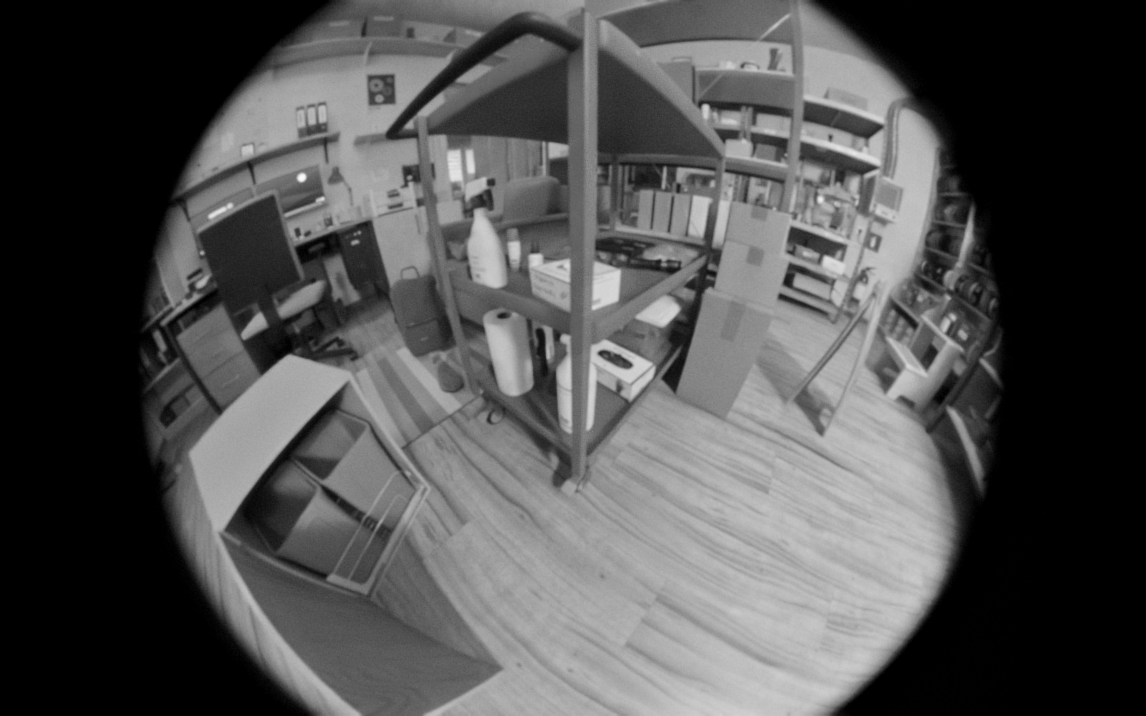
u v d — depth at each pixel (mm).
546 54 169
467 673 232
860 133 889
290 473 354
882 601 221
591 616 414
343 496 378
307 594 187
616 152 751
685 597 428
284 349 1225
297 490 364
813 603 324
